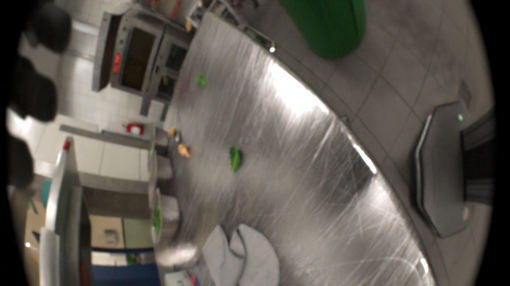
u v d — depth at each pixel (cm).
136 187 49.6
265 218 18.9
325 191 14.1
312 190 15.1
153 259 166.8
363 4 59.9
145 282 134.7
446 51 26.8
